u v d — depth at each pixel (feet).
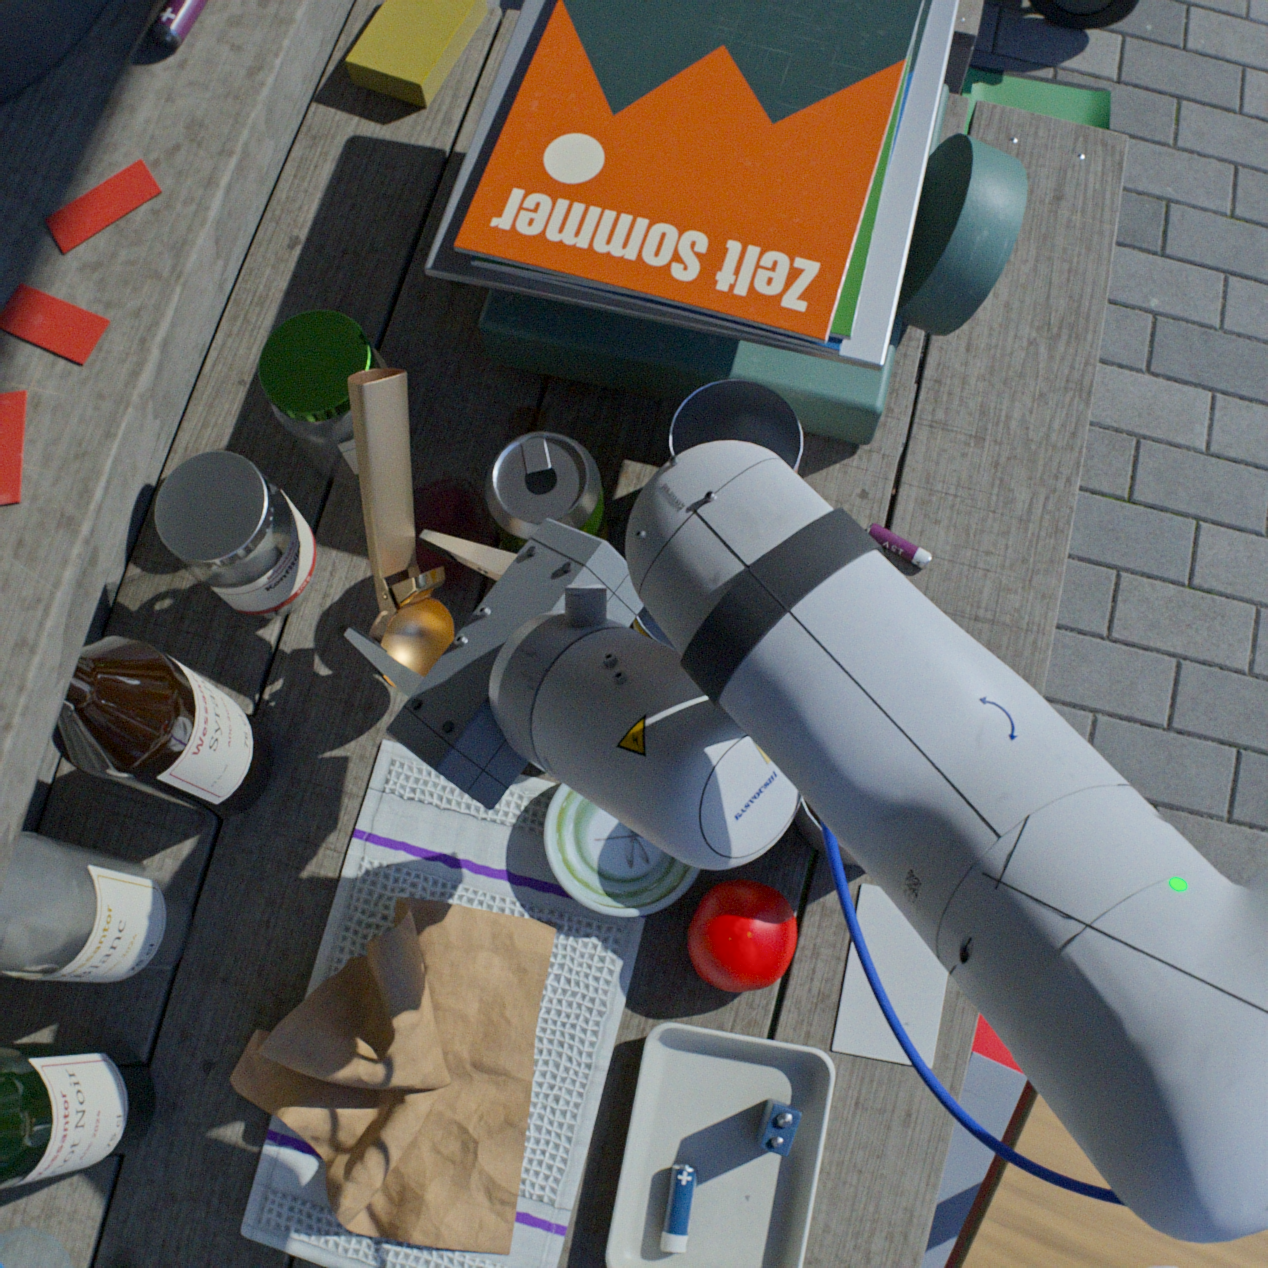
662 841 1.679
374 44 3.024
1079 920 1.182
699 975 2.450
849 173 2.339
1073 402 2.812
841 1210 2.404
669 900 2.484
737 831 1.681
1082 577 5.633
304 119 3.085
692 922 2.449
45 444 1.147
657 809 1.651
